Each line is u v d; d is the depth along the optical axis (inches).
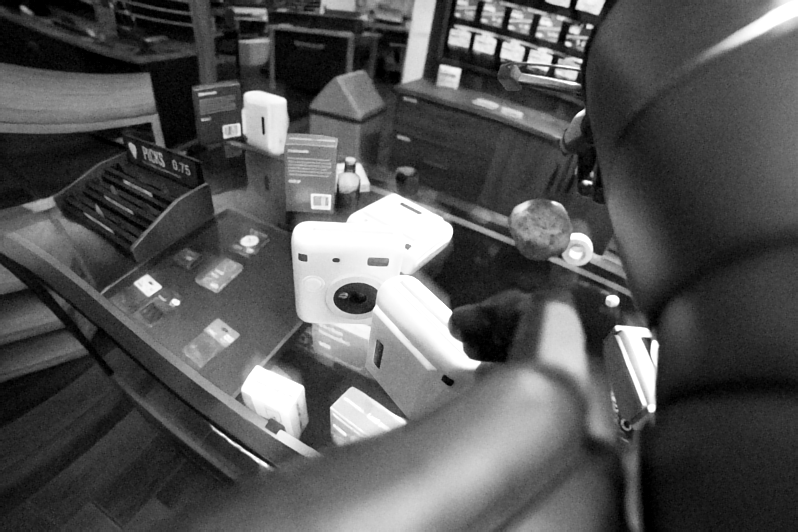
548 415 2.74
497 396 2.92
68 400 43.16
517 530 2.61
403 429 2.89
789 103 2.97
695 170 3.45
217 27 166.17
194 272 30.54
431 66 72.18
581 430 2.88
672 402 3.31
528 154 60.47
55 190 81.34
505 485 2.41
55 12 101.78
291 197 22.48
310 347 35.07
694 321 3.24
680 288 3.72
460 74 70.70
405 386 12.42
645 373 14.44
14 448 38.23
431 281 33.45
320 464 2.61
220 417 12.74
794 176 2.72
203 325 26.49
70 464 37.63
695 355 3.06
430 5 63.73
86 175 20.36
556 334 4.12
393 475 2.42
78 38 82.27
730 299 2.91
